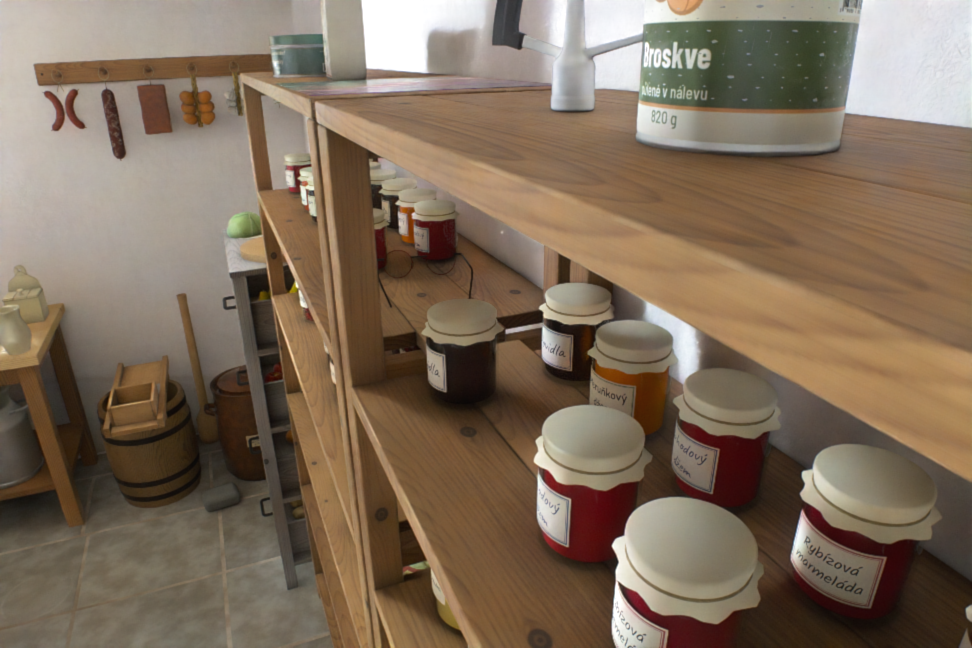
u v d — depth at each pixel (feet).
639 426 1.514
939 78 1.367
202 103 8.952
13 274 9.026
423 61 4.481
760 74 0.896
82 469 10.005
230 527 8.770
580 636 1.351
